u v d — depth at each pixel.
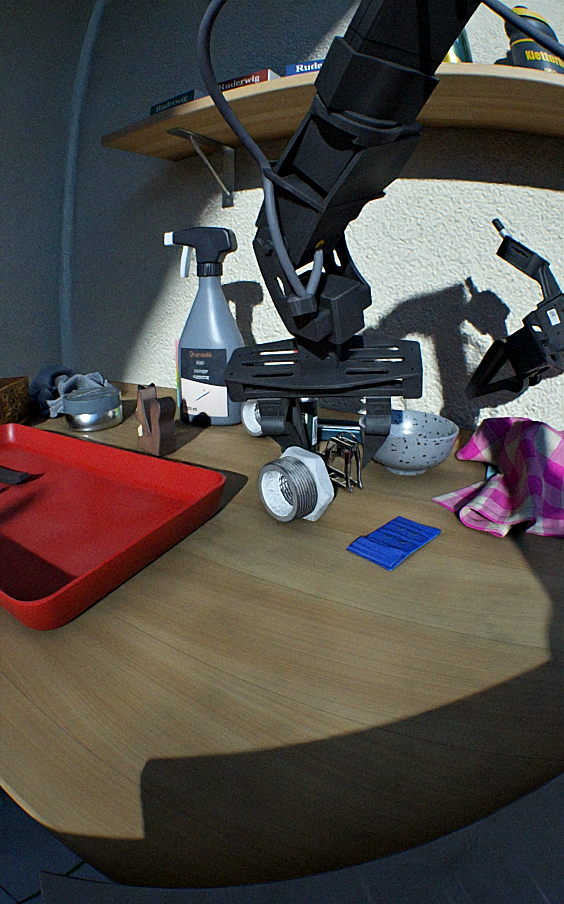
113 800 0.118
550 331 0.364
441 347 0.578
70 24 0.606
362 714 0.171
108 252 0.811
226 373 0.347
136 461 0.394
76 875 0.419
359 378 0.314
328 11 0.454
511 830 0.075
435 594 0.253
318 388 0.318
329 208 0.212
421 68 0.138
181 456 0.471
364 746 0.153
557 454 0.357
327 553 0.301
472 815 0.109
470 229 0.507
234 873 0.092
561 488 0.357
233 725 0.165
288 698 0.182
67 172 0.810
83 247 0.842
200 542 0.313
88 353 0.917
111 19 0.622
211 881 0.087
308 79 0.372
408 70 0.136
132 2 0.582
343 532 0.327
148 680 0.188
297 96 0.410
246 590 0.262
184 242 0.520
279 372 0.338
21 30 0.498
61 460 0.442
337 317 0.273
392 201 0.544
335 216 0.228
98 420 0.549
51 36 0.586
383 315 0.603
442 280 0.549
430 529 0.323
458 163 0.481
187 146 0.593
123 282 0.812
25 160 0.718
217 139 0.570
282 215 0.235
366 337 0.349
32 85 0.632
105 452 0.412
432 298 0.563
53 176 0.802
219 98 0.162
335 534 0.325
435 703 0.172
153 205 0.727
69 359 0.958
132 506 0.355
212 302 0.531
